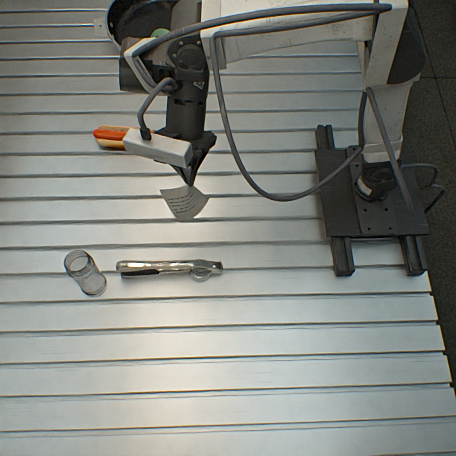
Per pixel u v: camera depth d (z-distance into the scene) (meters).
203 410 0.765
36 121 1.015
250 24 0.533
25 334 0.826
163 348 0.808
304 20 0.495
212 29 0.529
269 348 0.811
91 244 0.891
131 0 1.153
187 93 0.628
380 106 0.657
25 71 1.077
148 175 0.973
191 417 0.760
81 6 1.175
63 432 0.758
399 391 0.784
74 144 0.991
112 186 0.948
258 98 1.056
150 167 0.970
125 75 0.612
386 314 0.841
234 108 1.042
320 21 0.490
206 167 0.973
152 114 1.030
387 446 0.746
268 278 0.867
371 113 0.673
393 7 0.477
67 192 0.940
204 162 0.978
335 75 1.089
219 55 0.559
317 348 0.812
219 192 0.947
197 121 0.653
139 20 1.149
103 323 0.825
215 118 1.029
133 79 0.615
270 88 1.069
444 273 1.745
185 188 0.760
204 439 0.747
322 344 0.816
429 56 2.230
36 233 0.899
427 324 0.847
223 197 0.955
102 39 1.126
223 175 0.966
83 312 0.833
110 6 1.102
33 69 1.080
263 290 0.856
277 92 1.072
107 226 0.908
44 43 1.128
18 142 0.990
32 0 1.182
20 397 0.780
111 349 0.806
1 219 0.911
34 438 0.742
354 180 0.906
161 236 0.901
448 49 2.254
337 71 1.096
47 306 0.837
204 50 0.550
